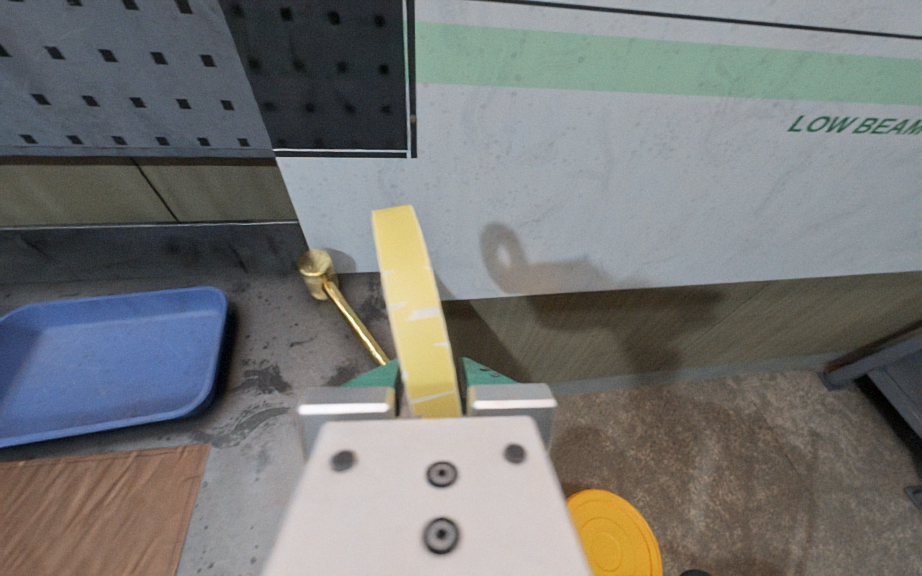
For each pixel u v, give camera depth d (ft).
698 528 3.876
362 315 1.704
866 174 1.833
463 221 1.672
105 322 1.521
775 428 4.658
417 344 0.408
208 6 0.921
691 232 2.005
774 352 4.469
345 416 0.354
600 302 2.760
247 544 1.159
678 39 1.161
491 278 2.072
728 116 1.426
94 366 1.421
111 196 1.442
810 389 5.065
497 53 1.114
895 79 1.405
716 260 2.283
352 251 1.721
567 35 1.102
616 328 3.188
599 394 4.664
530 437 0.323
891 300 3.645
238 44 0.995
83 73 0.996
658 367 4.256
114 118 1.099
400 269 0.424
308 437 0.360
